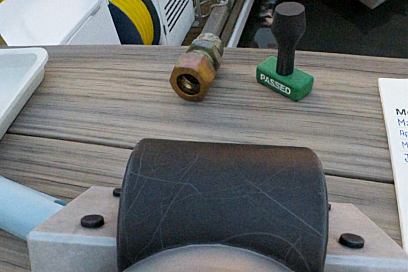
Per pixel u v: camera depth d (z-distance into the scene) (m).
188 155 0.080
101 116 0.302
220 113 0.281
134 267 0.073
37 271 0.082
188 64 0.267
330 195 0.222
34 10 1.142
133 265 0.075
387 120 0.245
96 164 0.270
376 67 0.285
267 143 0.255
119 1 1.286
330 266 0.075
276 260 0.072
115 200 0.104
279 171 0.076
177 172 0.076
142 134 0.281
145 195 0.074
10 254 0.234
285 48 0.249
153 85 0.315
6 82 0.355
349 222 0.096
